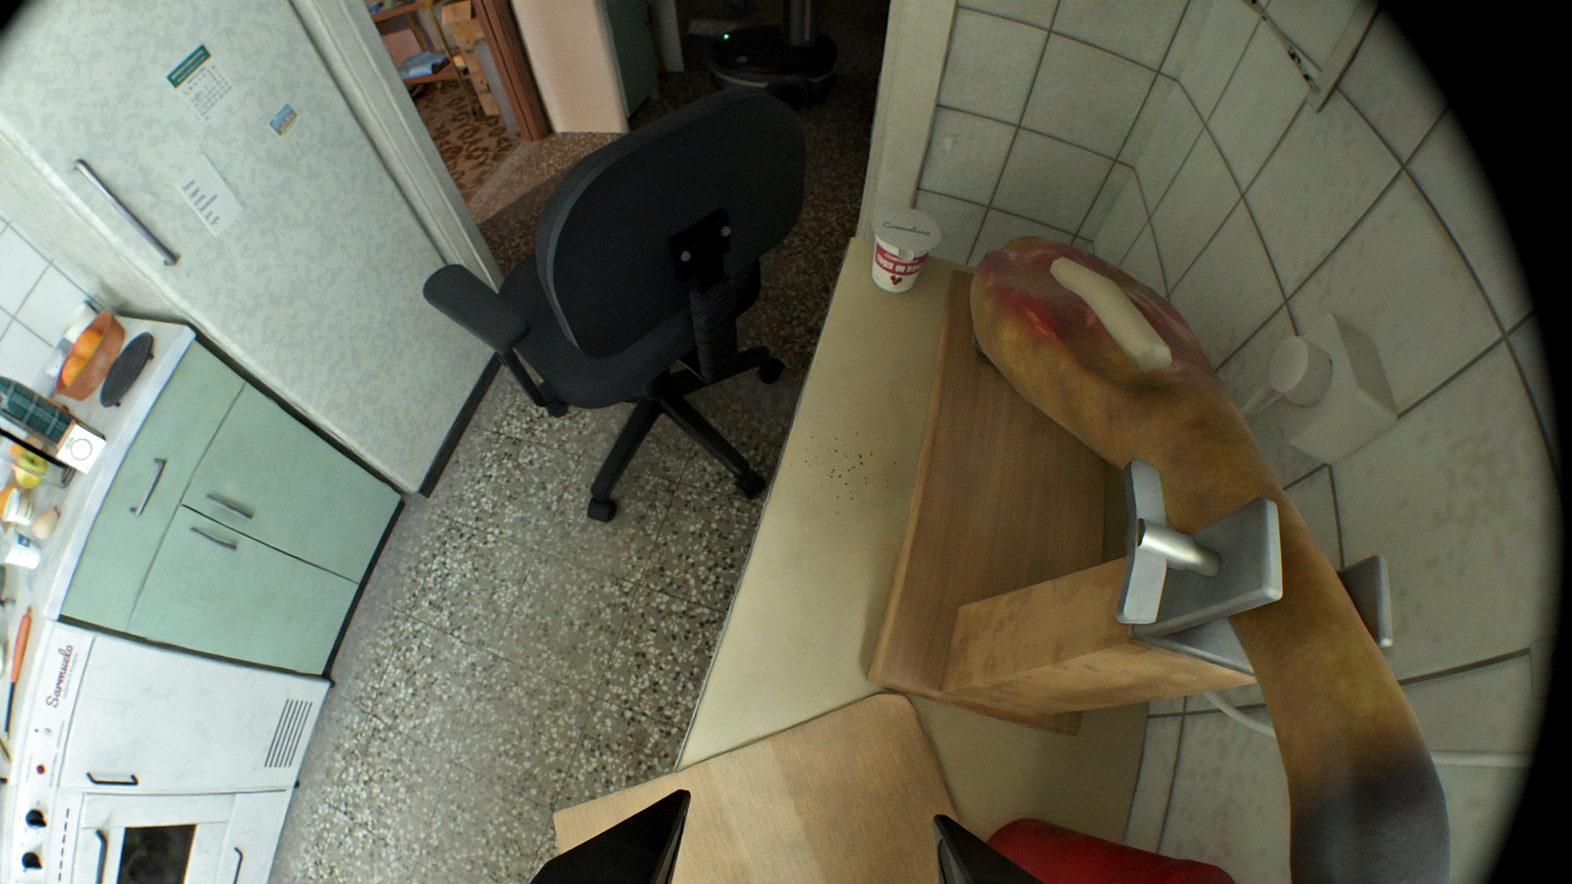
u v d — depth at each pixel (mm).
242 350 782
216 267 668
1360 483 180
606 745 1207
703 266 711
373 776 1215
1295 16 160
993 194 671
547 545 1398
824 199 1789
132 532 658
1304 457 233
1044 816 330
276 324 836
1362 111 132
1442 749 91
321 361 975
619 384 943
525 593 1357
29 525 561
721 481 1417
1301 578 103
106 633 634
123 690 665
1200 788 259
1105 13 358
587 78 1832
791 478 443
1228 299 330
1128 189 539
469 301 778
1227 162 313
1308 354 185
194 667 833
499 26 1566
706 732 379
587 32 1616
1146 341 208
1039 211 661
